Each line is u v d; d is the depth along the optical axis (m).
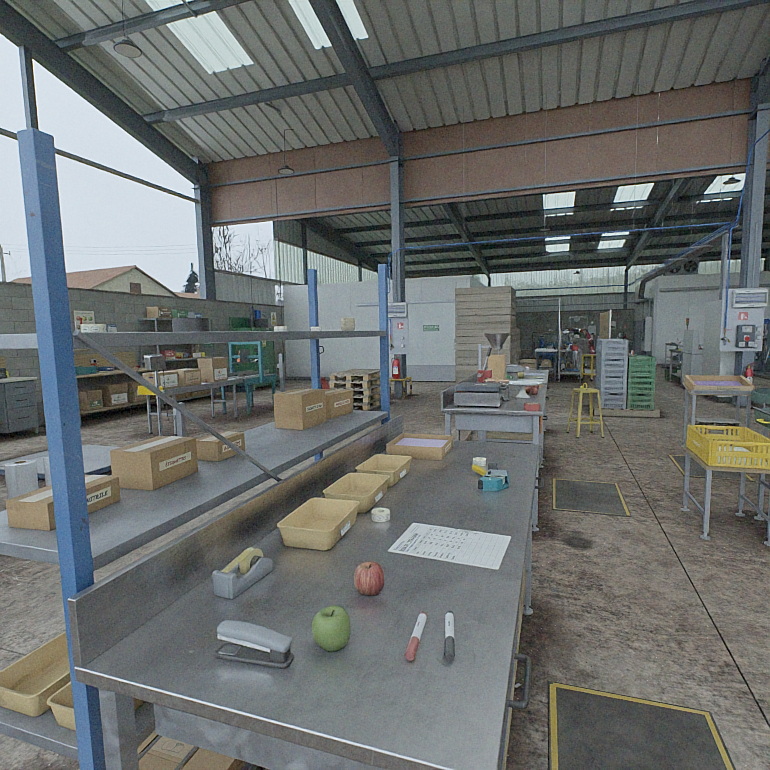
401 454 2.306
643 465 5.309
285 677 0.844
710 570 2.997
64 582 0.938
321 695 0.800
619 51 8.430
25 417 7.532
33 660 1.261
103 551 0.988
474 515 1.567
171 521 1.160
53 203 0.874
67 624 0.948
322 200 11.753
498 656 0.887
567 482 4.751
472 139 10.494
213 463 1.654
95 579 3.039
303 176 11.842
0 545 1.048
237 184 12.446
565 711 1.906
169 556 1.074
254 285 15.000
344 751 0.712
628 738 1.774
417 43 8.536
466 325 8.986
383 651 0.907
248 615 1.033
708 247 11.207
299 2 7.898
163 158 11.316
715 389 5.602
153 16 8.232
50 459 0.913
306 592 1.120
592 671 2.135
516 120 10.172
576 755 1.708
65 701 1.131
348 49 8.237
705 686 2.033
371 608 1.050
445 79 9.258
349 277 21.924
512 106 9.844
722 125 9.050
